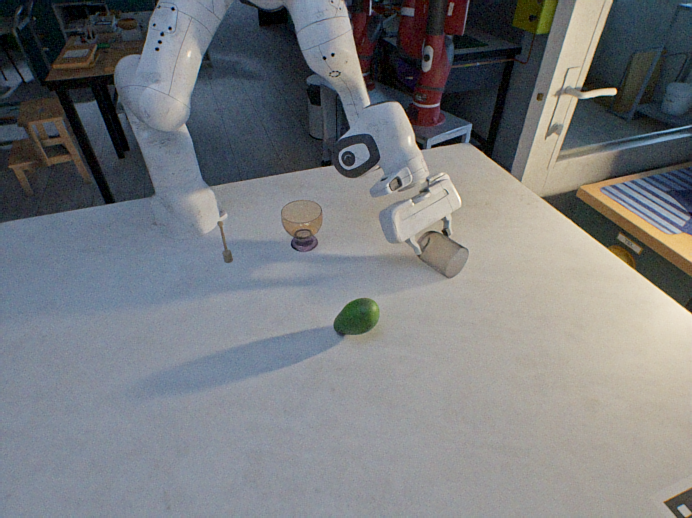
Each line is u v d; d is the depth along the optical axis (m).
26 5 2.733
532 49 2.384
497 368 0.744
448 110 3.325
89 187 2.770
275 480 0.603
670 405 0.688
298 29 0.822
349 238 1.029
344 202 1.150
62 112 2.558
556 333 0.803
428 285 0.903
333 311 0.848
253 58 4.975
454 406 0.689
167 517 0.567
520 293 0.884
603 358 0.759
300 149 3.174
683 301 1.105
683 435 0.650
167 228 1.023
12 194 2.708
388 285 0.904
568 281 0.911
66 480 0.604
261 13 6.127
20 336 0.803
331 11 0.794
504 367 0.745
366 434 0.653
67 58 2.072
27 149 2.686
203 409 0.687
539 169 1.357
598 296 0.876
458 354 0.767
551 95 1.187
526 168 1.334
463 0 1.768
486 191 1.190
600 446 0.638
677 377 0.728
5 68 4.722
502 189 1.198
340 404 0.692
